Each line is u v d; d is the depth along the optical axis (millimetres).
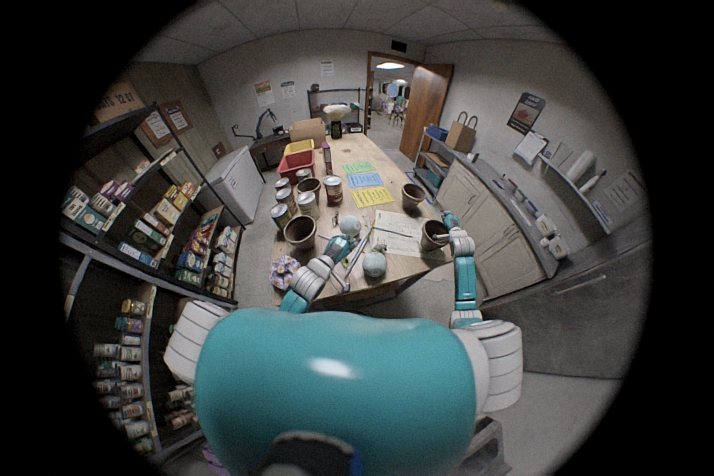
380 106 5031
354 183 707
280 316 83
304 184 592
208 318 78
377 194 666
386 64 1959
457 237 328
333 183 543
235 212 1387
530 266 614
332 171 739
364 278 472
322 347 53
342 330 67
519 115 429
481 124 893
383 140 3130
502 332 67
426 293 1281
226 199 1177
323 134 865
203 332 68
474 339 74
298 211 611
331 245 333
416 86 1313
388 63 1846
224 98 816
